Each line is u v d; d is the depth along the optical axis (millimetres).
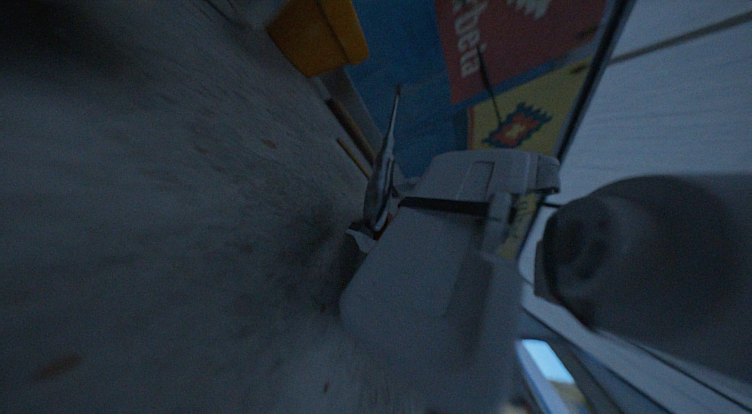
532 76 507
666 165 489
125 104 59
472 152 122
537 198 909
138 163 55
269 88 151
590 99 487
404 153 737
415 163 800
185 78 83
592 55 403
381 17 417
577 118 516
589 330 56
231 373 53
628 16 359
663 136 453
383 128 662
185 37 94
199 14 112
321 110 260
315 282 99
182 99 77
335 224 148
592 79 437
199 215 64
